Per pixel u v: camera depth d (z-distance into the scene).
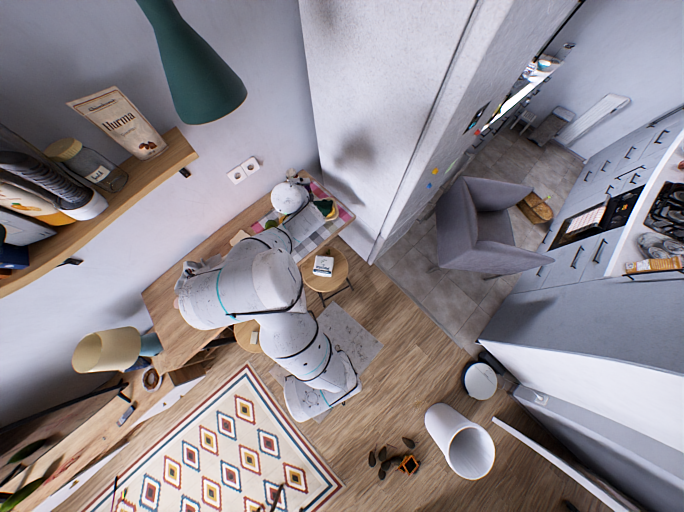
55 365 0.777
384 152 0.684
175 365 0.778
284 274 0.246
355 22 0.409
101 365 0.696
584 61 1.798
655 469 0.718
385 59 0.433
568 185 2.174
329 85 0.641
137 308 0.956
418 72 0.401
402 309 1.713
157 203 0.681
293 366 0.302
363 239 1.487
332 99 0.684
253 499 1.203
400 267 1.854
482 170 2.270
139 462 1.286
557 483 1.174
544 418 1.182
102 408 1.038
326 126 0.838
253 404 1.464
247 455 1.320
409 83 0.437
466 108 0.450
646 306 0.668
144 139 0.441
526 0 0.253
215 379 1.539
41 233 0.387
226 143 0.720
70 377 0.890
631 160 1.465
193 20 0.395
